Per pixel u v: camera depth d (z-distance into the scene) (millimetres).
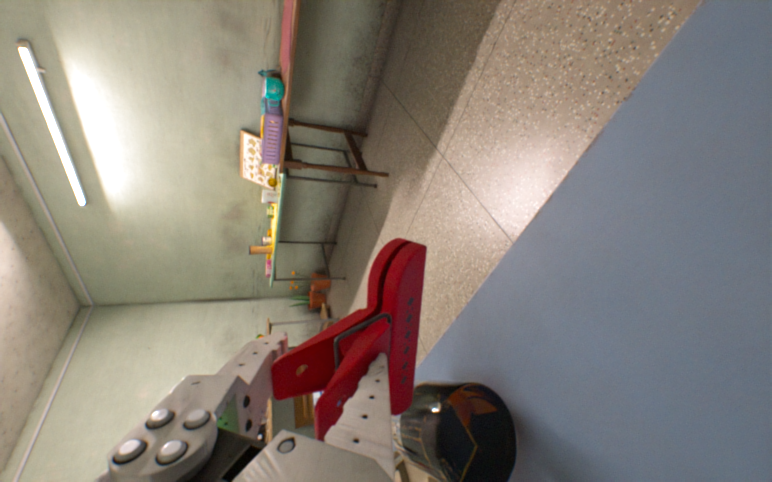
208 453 76
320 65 2404
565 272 237
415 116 2003
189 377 99
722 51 162
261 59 2273
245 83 2352
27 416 2620
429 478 367
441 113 1729
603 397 210
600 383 212
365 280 2752
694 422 167
